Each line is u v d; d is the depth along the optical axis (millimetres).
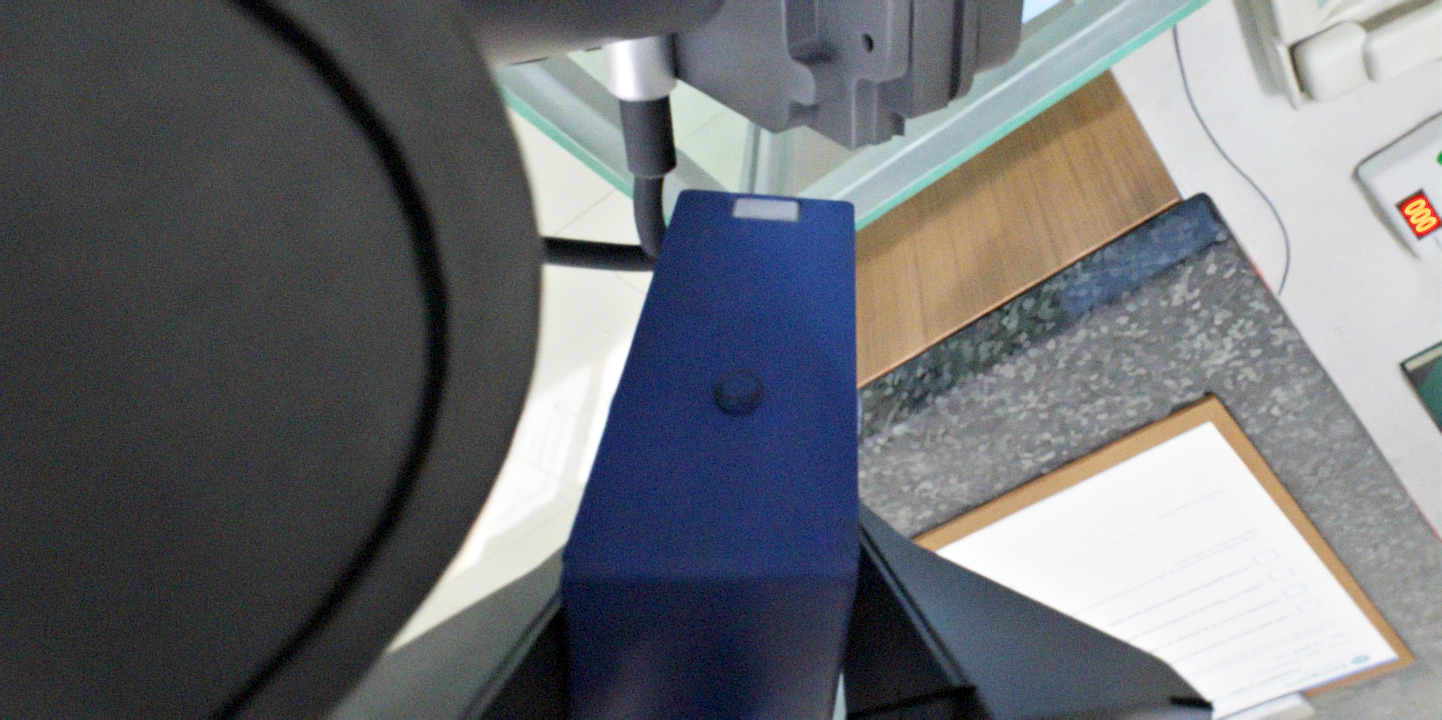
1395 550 438
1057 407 331
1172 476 363
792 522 98
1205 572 419
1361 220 748
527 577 103
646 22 116
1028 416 332
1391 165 680
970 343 330
